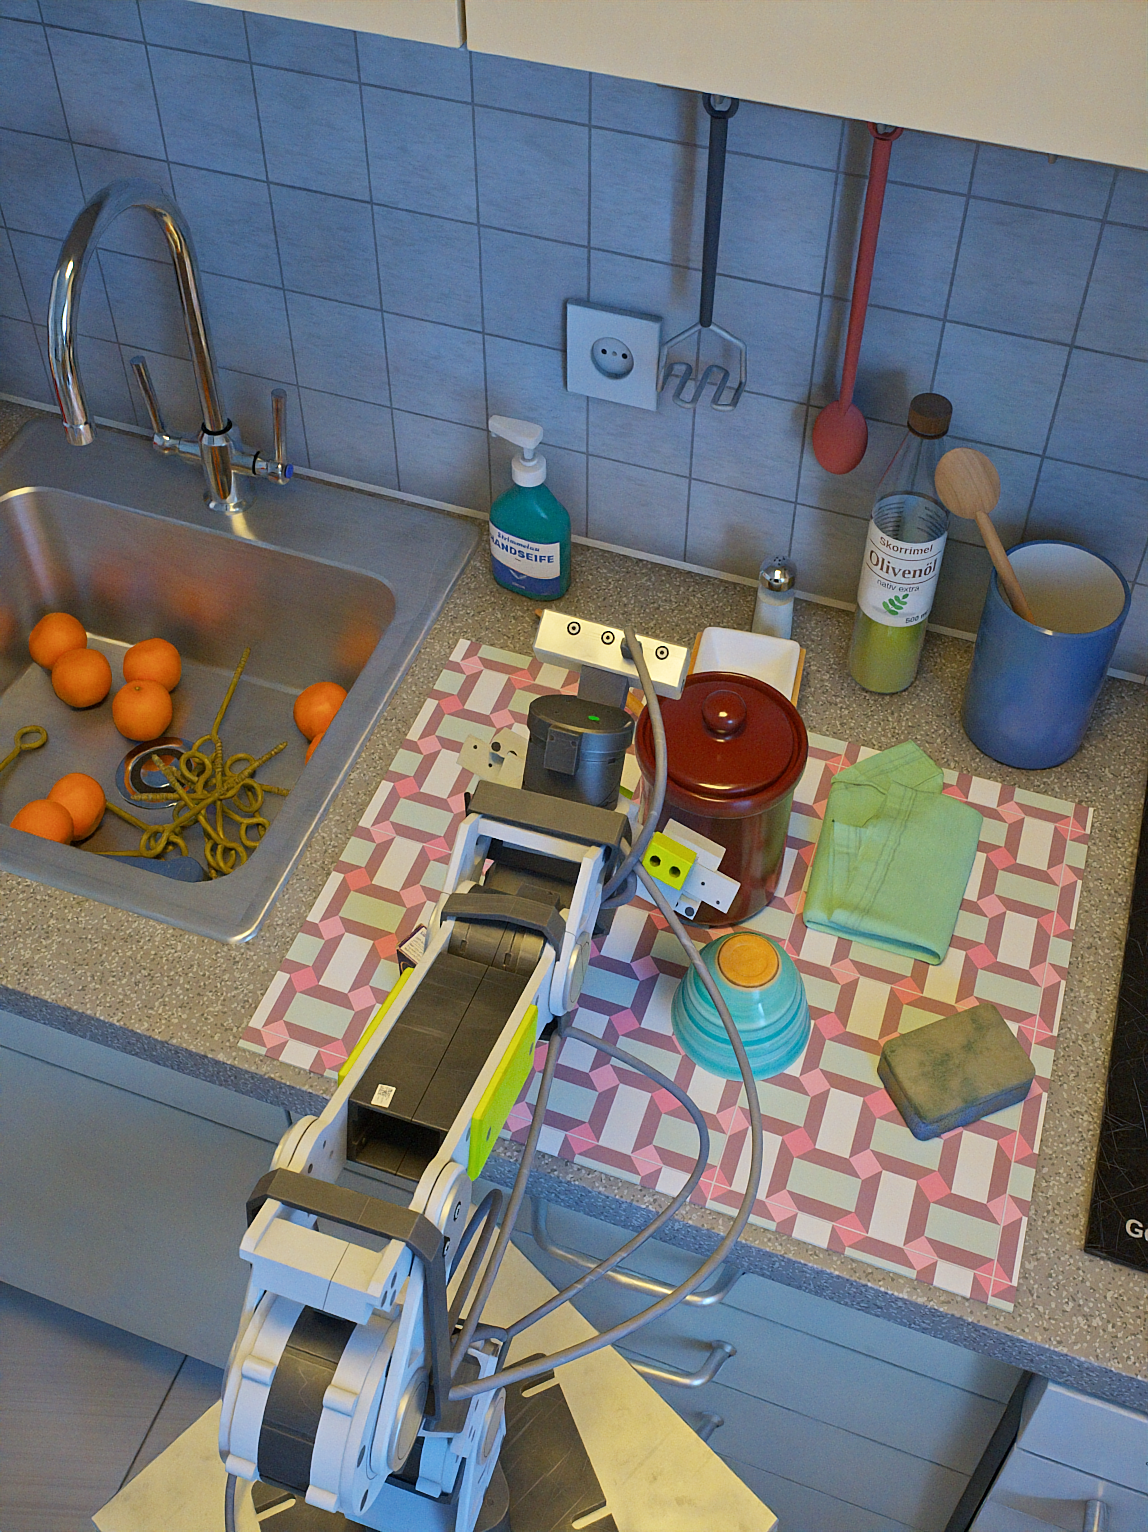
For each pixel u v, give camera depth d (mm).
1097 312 1190
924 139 1147
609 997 1188
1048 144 794
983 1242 1062
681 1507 1012
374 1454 670
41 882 1259
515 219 1311
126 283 1507
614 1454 1033
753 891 1203
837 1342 1207
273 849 1279
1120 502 1293
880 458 1345
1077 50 759
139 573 1607
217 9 1275
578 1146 1108
